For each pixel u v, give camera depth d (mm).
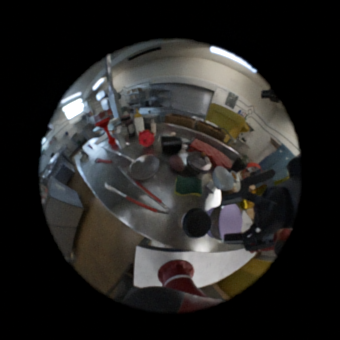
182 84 1208
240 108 1009
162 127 451
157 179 267
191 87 1225
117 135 273
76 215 375
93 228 551
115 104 335
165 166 305
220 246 136
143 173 268
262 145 1076
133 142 399
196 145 355
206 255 204
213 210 176
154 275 132
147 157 327
